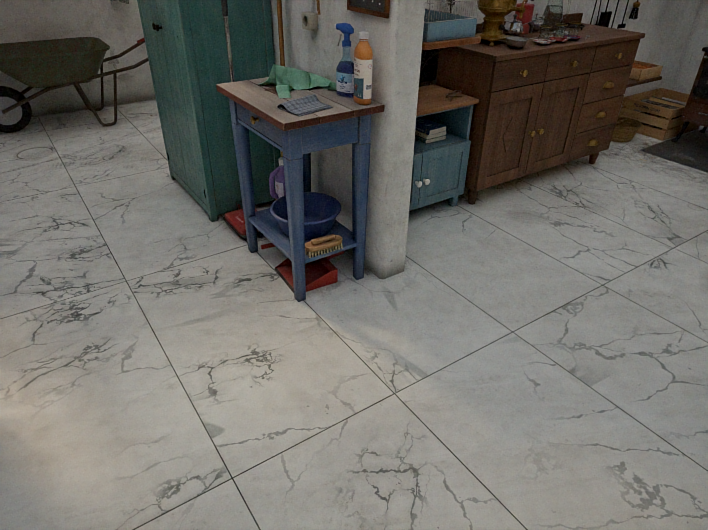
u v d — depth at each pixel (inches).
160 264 97.65
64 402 69.45
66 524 55.46
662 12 155.96
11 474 60.35
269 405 69.50
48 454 62.67
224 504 57.60
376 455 63.18
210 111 100.63
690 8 163.43
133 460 62.14
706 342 81.30
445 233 108.94
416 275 95.74
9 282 92.17
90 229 108.32
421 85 106.31
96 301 87.92
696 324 84.97
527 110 113.45
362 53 72.80
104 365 75.32
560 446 64.64
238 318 84.66
